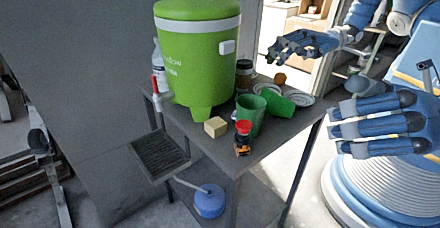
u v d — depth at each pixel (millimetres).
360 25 765
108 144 918
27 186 1308
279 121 613
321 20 2527
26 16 577
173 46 488
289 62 2836
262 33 3040
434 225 973
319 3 2730
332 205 1186
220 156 504
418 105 309
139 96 905
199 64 500
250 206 1027
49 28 618
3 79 1453
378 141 333
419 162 849
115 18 713
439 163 799
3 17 551
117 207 1128
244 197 1067
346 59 2230
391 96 321
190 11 432
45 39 624
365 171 1052
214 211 936
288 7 2609
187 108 671
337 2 1632
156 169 602
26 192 1303
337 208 1152
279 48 706
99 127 856
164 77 712
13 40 582
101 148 906
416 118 301
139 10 748
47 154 778
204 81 530
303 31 710
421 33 798
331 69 2026
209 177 1168
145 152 657
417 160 853
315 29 2407
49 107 712
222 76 542
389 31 1666
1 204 1239
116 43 751
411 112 309
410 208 945
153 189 1245
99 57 737
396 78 909
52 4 598
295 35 709
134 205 1205
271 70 2814
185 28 450
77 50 687
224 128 560
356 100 341
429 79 436
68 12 628
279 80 757
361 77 309
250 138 548
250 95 544
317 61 1948
